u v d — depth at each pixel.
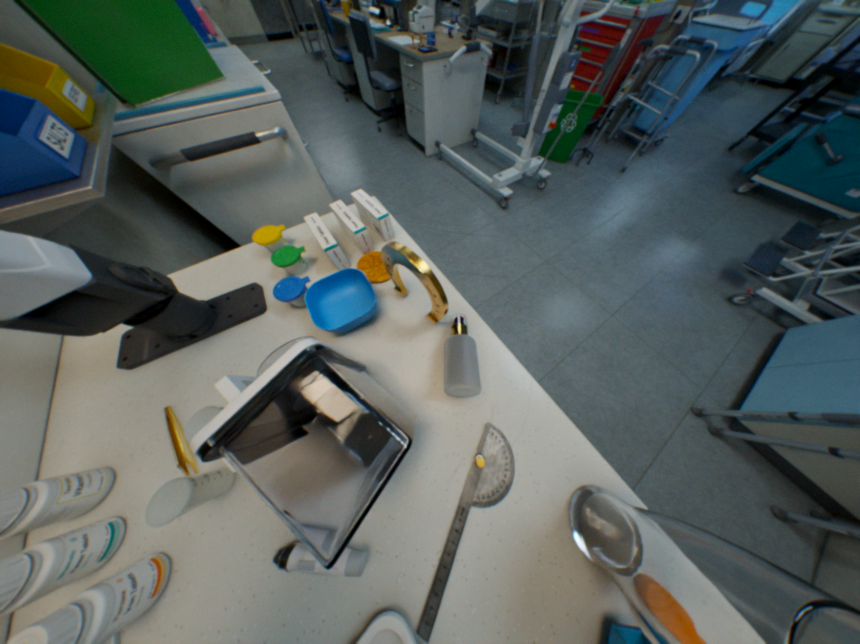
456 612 0.186
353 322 0.281
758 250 1.345
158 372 0.283
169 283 0.257
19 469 0.220
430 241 1.631
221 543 0.205
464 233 1.679
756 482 0.928
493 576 0.196
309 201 0.884
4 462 0.215
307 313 0.329
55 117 0.300
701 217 1.813
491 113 2.818
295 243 0.402
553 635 0.180
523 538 0.209
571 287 1.433
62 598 0.187
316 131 2.503
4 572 0.153
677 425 1.034
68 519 0.212
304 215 0.914
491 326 1.283
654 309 1.356
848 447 0.741
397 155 2.256
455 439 0.249
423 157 2.242
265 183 0.751
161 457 0.237
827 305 1.160
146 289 0.228
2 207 0.252
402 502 0.221
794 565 0.806
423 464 0.237
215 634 0.178
